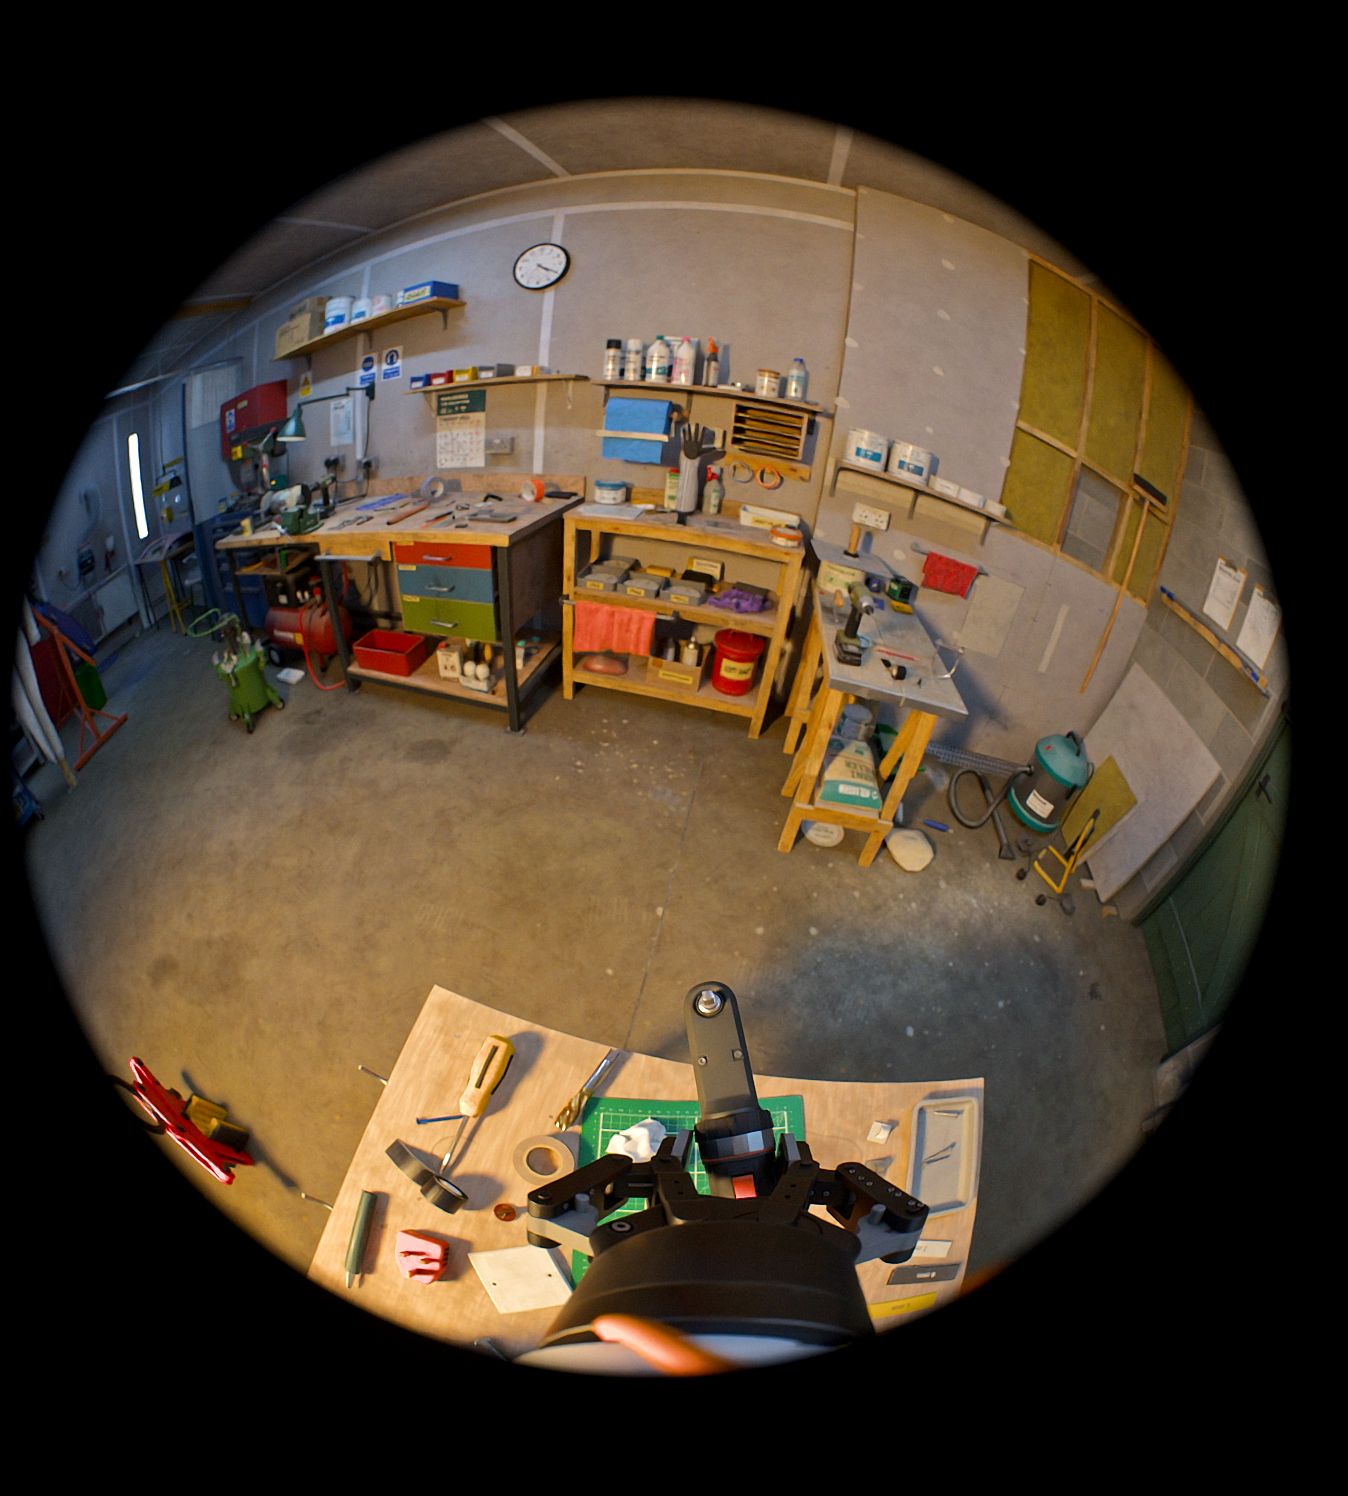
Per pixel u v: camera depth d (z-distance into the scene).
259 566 2.005
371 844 1.557
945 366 1.265
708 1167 0.158
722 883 1.606
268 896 1.284
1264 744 0.647
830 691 1.439
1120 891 1.465
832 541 1.900
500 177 0.920
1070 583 1.609
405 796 1.761
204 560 2.204
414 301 1.350
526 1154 0.340
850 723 1.834
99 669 2.237
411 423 1.977
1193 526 0.985
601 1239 0.083
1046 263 0.677
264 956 1.106
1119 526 1.342
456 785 1.841
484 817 1.733
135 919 0.969
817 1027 1.196
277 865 1.392
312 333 1.452
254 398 1.653
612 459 1.969
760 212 1.050
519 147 0.678
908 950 1.400
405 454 2.096
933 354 1.250
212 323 1.332
